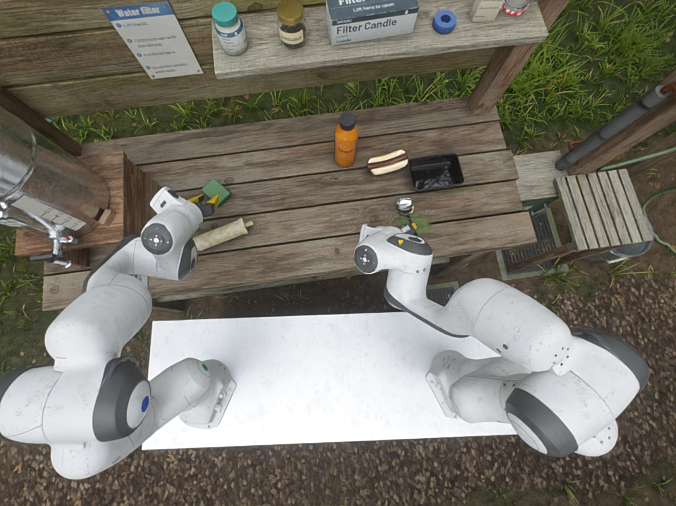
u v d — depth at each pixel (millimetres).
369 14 716
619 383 459
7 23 735
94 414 453
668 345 1800
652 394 1742
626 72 2193
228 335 1160
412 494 1635
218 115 2107
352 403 1111
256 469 1655
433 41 779
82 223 810
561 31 2266
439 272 1766
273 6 782
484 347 1154
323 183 1143
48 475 1646
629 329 1818
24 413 446
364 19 724
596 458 1673
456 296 593
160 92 988
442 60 1022
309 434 1090
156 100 1017
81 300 526
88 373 481
